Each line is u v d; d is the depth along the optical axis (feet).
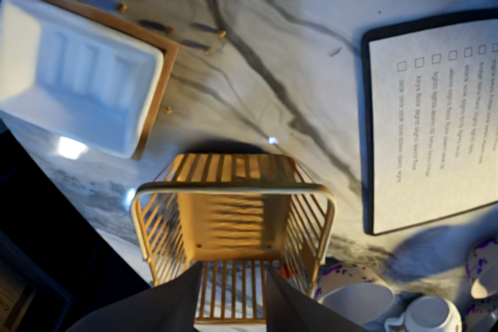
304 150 0.806
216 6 0.615
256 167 0.824
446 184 0.851
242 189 0.545
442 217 0.932
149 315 0.219
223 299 0.876
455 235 0.998
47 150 0.810
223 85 0.709
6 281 2.678
